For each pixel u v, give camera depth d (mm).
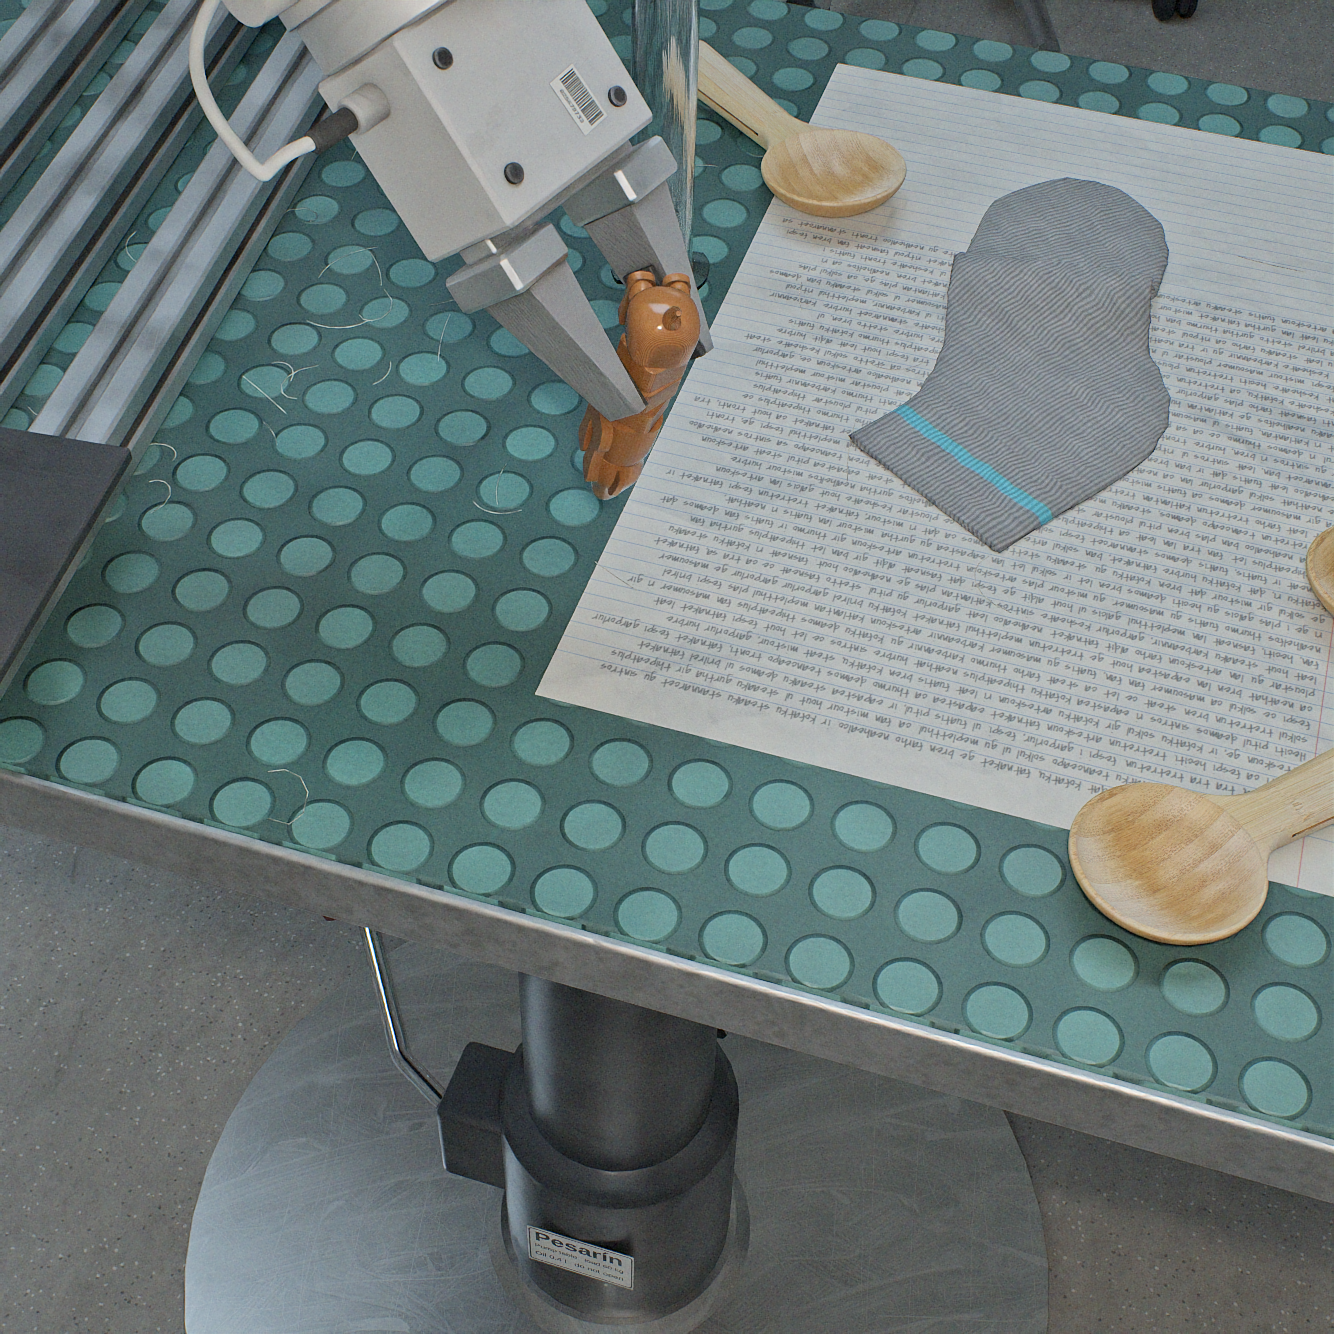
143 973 1577
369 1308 1373
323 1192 1433
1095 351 831
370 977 1562
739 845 668
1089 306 833
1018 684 717
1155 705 711
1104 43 2485
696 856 665
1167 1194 1469
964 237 888
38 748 690
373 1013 1537
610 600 740
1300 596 748
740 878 659
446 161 575
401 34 559
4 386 795
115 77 905
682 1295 1352
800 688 714
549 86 587
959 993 632
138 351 781
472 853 664
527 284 585
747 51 984
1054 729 703
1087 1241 1443
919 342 840
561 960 658
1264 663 725
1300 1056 619
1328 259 883
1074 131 944
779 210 899
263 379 818
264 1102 1489
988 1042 623
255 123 886
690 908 651
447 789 681
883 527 768
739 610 738
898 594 745
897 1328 1373
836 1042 642
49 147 921
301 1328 1368
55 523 709
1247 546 765
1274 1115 606
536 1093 1219
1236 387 825
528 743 695
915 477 781
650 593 743
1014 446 793
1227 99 964
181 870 691
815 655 724
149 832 680
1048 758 695
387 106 575
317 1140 1462
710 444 797
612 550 757
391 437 797
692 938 644
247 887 686
